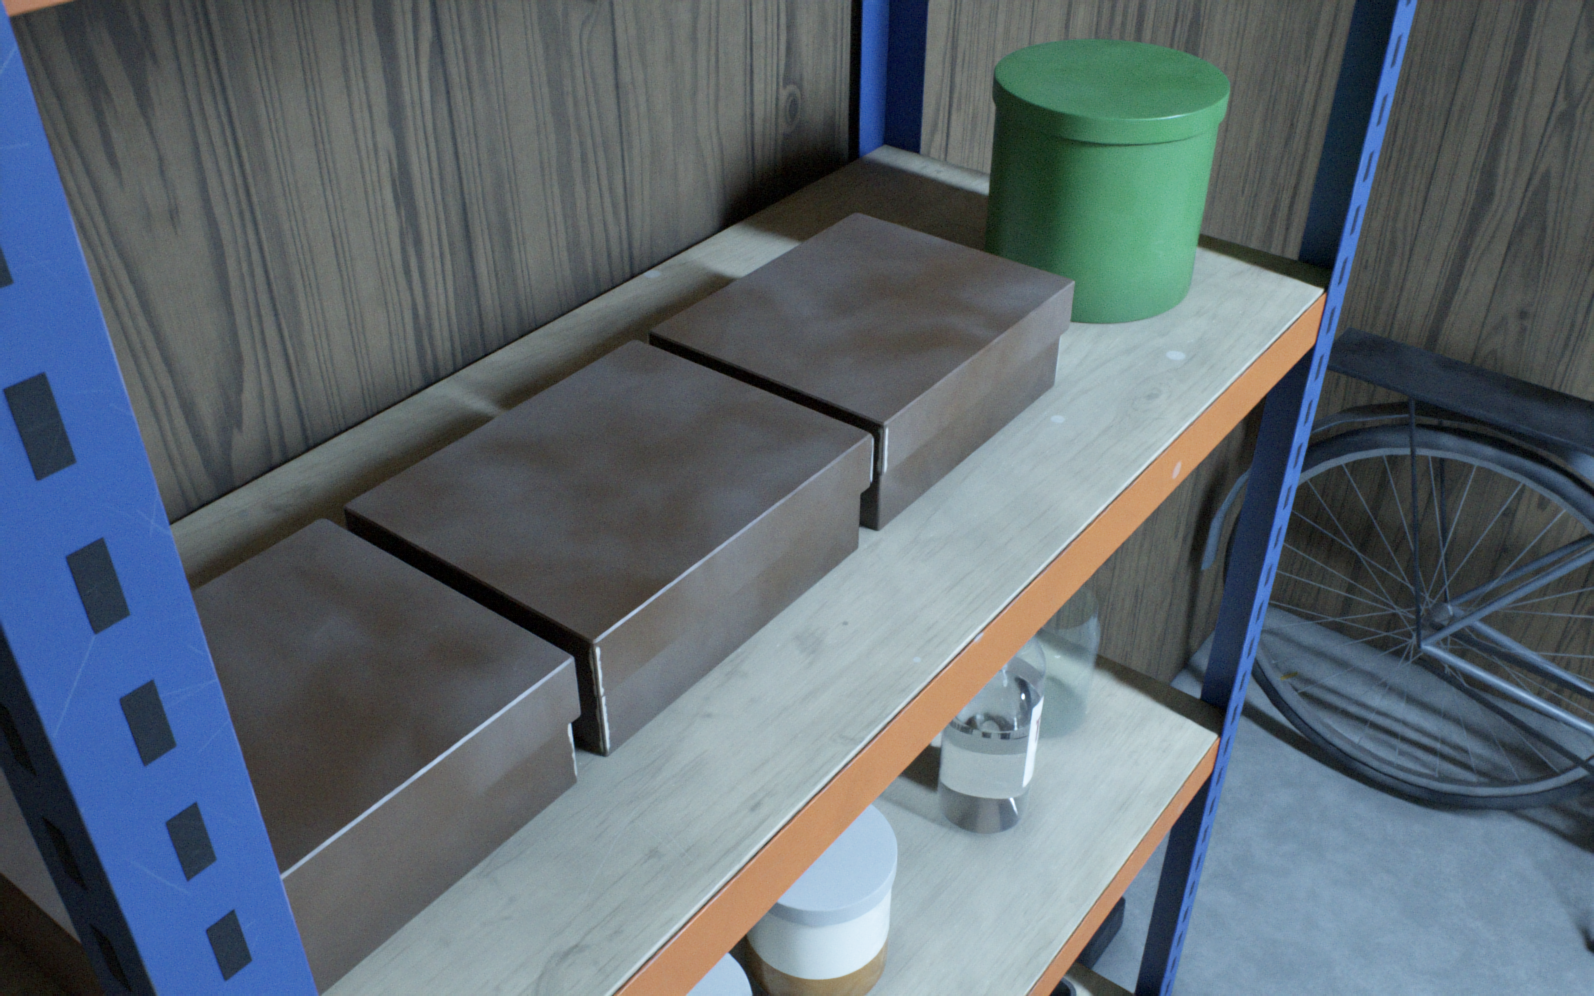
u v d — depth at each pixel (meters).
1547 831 2.425
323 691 0.569
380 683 0.573
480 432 0.720
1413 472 2.101
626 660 0.617
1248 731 2.612
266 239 0.778
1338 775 2.526
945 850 1.150
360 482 0.809
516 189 0.912
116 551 0.295
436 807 0.549
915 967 1.061
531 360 0.919
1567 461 2.010
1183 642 2.678
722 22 1.013
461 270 0.900
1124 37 1.544
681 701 0.668
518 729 0.573
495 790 0.581
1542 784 2.281
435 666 0.581
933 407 0.765
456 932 0.563
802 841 0.627
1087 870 1.134
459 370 0.929
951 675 0.697
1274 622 2.857
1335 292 1.012
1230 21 1.768
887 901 1.006
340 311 0.836
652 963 0.555
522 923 0.566
